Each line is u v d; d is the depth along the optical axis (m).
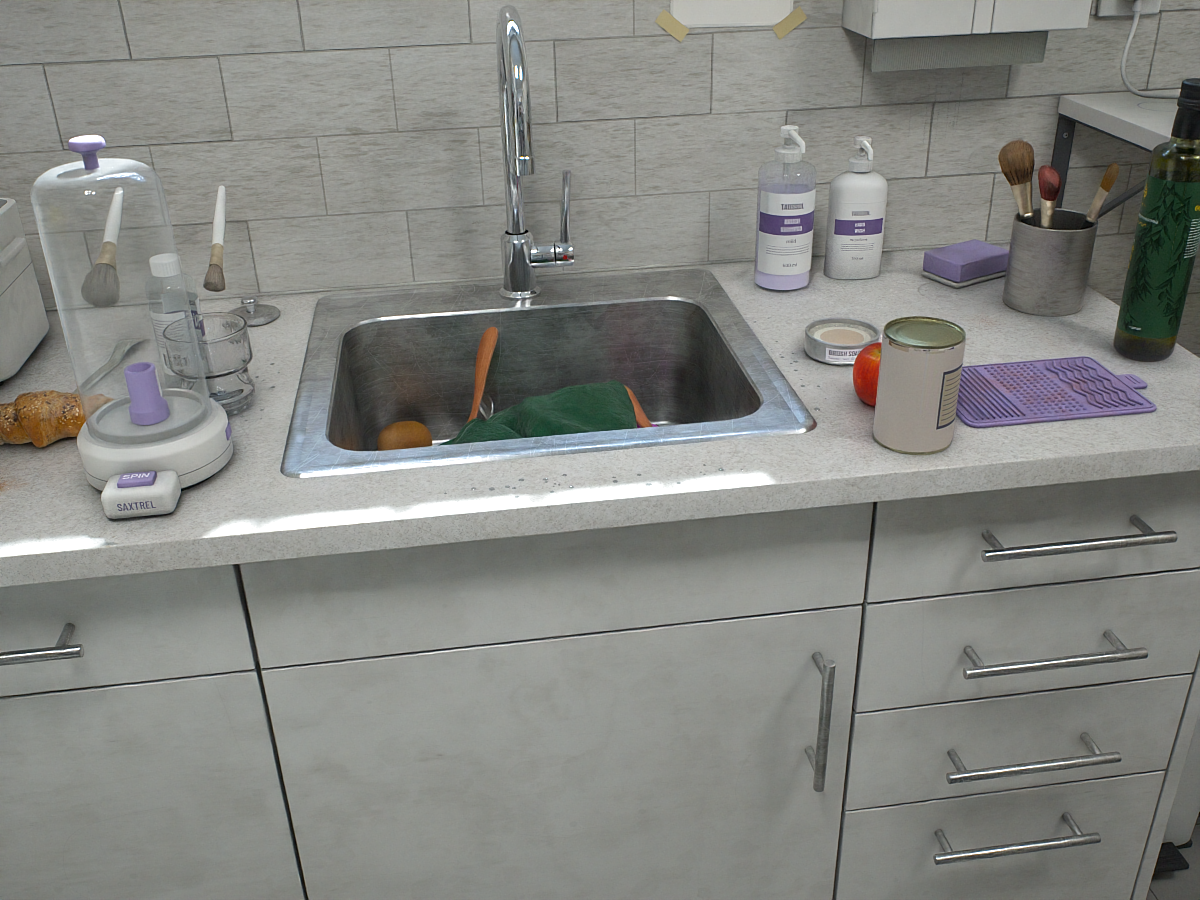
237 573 1.035
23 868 1.149
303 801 1.161
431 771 1.167
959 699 1.227
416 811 1.189
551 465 1.057
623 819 1.237
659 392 1.486
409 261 1.493
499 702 1.138
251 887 1.205
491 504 0.997
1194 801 1.715
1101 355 1.248
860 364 1.129
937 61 1.409
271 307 1.423
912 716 1.228
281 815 1.165
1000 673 1.158
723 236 1.539
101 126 1.362
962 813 1.311
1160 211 1.152
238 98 1.370
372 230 1.467
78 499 1.022
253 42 1.343
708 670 1.158
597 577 1.085
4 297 1.234
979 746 1.264
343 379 1.300
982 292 1.429
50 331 1.389
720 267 1.537
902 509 1.099
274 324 1.391
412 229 1.474
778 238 1.413
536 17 1.376
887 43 1.387
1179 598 1.205
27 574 0.952
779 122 1.478
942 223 1.577
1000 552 1.088
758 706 1.190
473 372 1.440
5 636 1.022
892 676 1.197
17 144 1.358
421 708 1.127
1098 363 1.217
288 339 1.347
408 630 1.082
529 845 1.235
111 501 0.973
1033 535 1.137
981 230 1.590
